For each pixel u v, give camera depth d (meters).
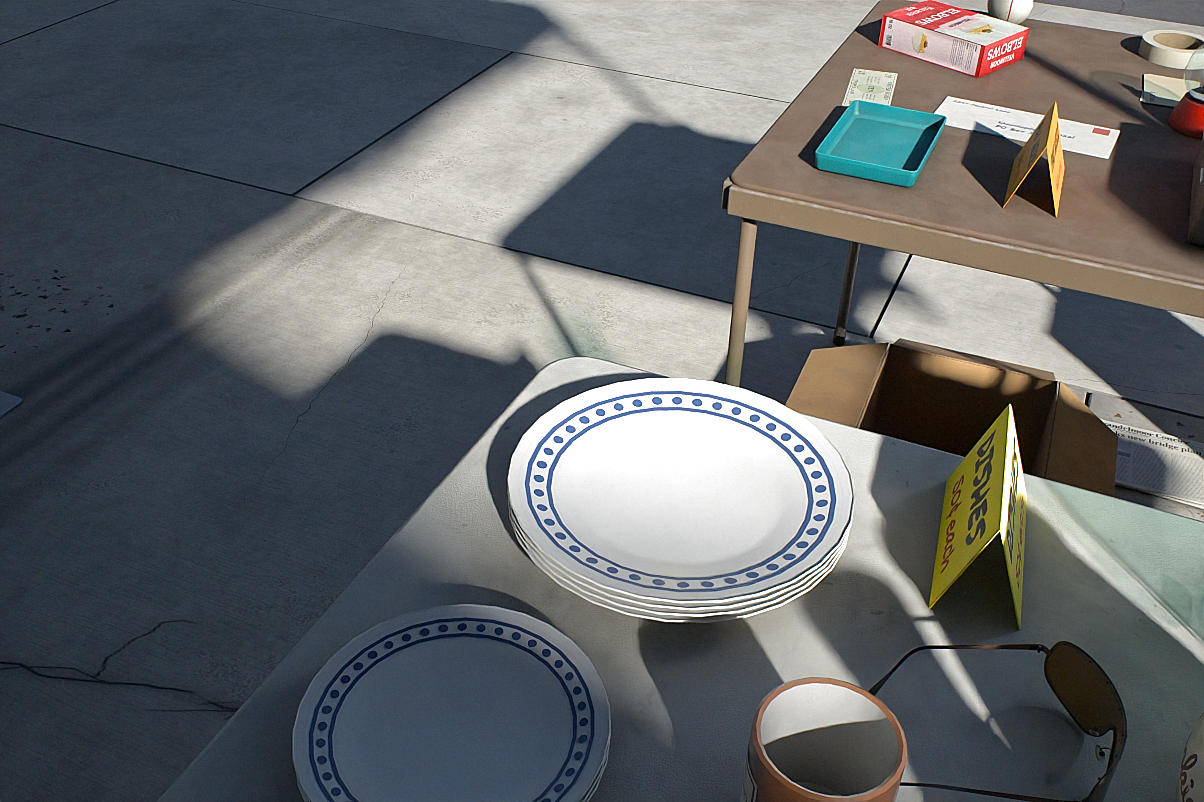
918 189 1.441
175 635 1.762
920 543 0.882
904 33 1.823
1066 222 1.378
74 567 1.872
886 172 1.438
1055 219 1.384
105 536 1.933
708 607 0.774
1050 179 1.474
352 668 0.736
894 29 1.833
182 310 2.508
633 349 2.430
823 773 0.691
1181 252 1.325
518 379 2.331
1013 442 0.876
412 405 2.251
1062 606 0.832
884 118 1.604
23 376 2.295
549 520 0.841
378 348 2.408
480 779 0.682
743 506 0.876
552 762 0.688
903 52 1.838
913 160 1.501
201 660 1.723
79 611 1.796
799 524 0.851
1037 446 2.049
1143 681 0.778
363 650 0.746
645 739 0.729
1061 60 1.834
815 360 2.079
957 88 1.723
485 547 0.866
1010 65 1.809
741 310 1.566
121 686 1.680
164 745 1.600
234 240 2.766
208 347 2.395
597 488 0.888
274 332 2.447
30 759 1.576
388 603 0.818
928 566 0.862
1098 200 1.429
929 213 1.388
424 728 0.711
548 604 0.821
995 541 0.886
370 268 2.675
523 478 0.874
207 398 2.252
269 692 0.752
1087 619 0.823
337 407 2.239
